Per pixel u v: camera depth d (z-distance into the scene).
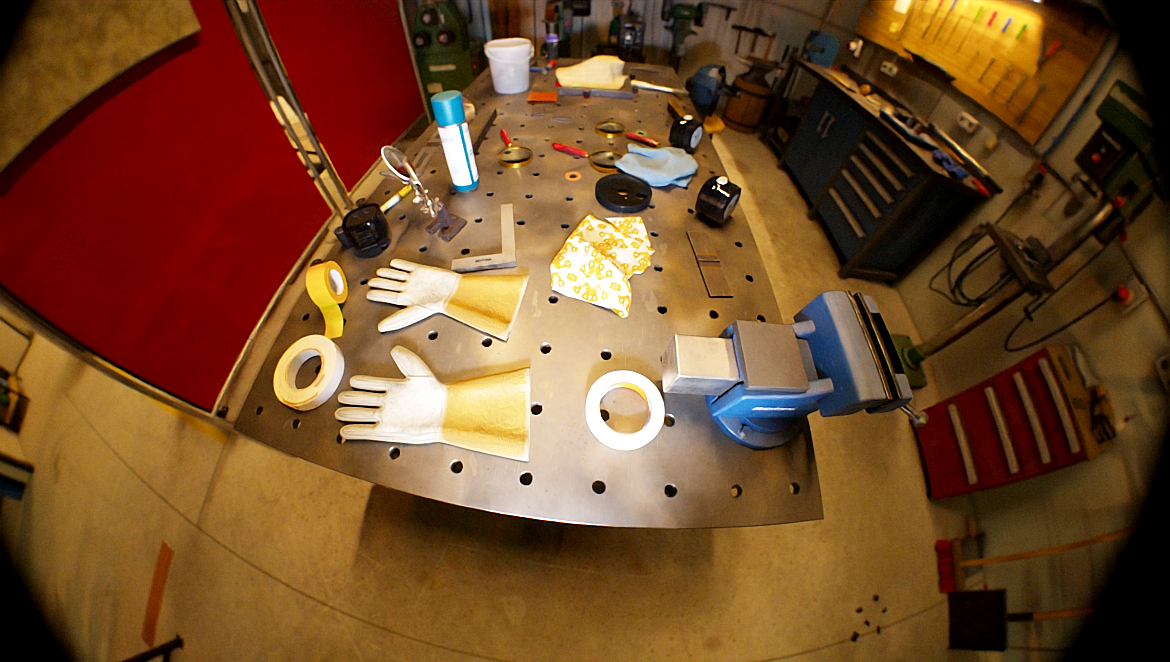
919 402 1.207
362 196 2.139
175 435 1.035
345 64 1.386
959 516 0.825
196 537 0.785
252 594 0.719
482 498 0.370
